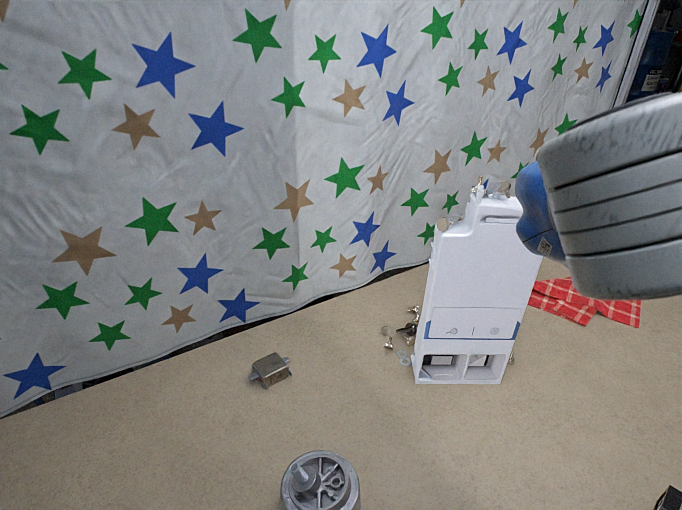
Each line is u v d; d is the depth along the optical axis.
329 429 0.721
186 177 0.706
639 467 0.676
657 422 0.747
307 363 0.838
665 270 0.156
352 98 0.789
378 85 0.799
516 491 0.641
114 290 0.722
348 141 0.831
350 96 0.786
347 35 0.728
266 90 0.698
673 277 0.155
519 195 0.327
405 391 0.790
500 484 0.650
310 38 0.699
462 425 0.734
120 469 0.649
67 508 0.597
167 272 0.765
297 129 0.760
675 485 0.651
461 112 0.957
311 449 0.689
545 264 1.146
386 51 0.775
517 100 1.027
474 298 0.697
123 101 0.600
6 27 0.494
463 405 0.768
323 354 0.859
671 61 5.397
